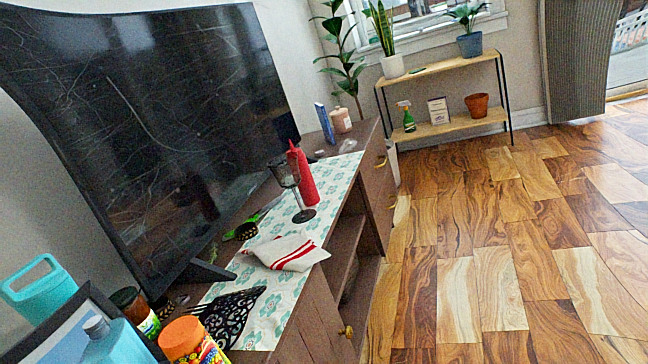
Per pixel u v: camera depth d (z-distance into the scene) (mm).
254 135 1189
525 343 1076
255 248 846
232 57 1138
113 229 672
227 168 1029
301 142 1746
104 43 706
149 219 754
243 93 1167
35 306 546
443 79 2513
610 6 2012
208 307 731
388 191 1676
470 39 2114
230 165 1044
